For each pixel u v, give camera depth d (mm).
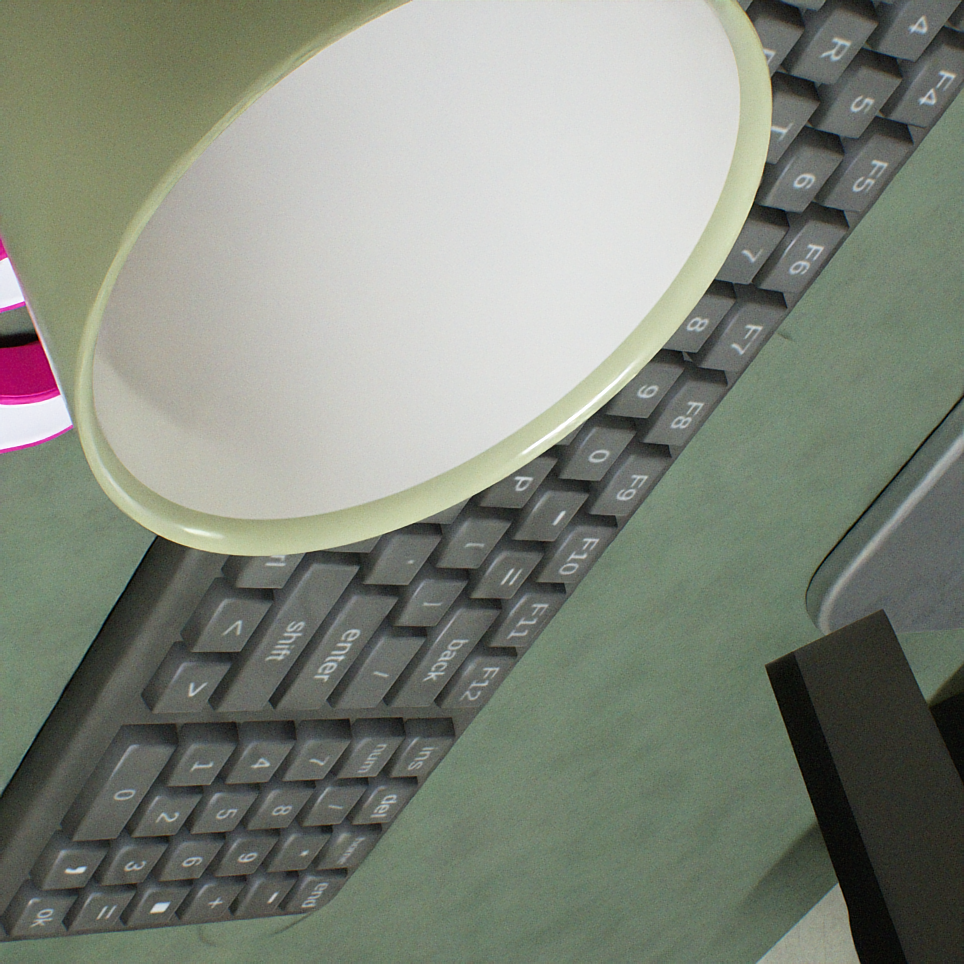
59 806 553
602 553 580
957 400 668
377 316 318
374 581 528
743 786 833
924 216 573
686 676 725
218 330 310
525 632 581
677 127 292
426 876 745
